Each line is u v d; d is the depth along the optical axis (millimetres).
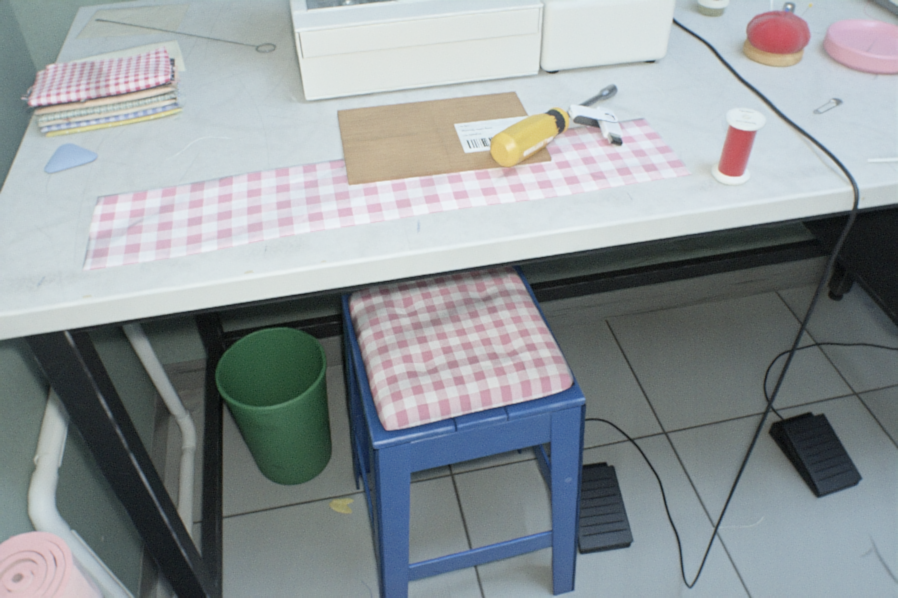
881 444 1325
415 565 984
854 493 1251
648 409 1397
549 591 1137
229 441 1356
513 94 729
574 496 968
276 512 1246
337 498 1265
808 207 616
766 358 1486
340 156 658
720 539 1197
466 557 1001
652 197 605
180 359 1392
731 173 613
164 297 536
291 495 1271
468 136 672
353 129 684
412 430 817
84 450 949
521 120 633
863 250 918
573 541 1041
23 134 905
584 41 746
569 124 693
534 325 893
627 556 1178
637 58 772
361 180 622
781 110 709
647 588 1137
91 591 482
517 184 621
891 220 863
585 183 621
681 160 645
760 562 1164
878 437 1336
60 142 687
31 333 532
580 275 1469
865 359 1478
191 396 1436
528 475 1293
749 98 727
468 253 570
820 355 1489
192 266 550
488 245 569
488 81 760
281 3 927
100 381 631
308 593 1141
